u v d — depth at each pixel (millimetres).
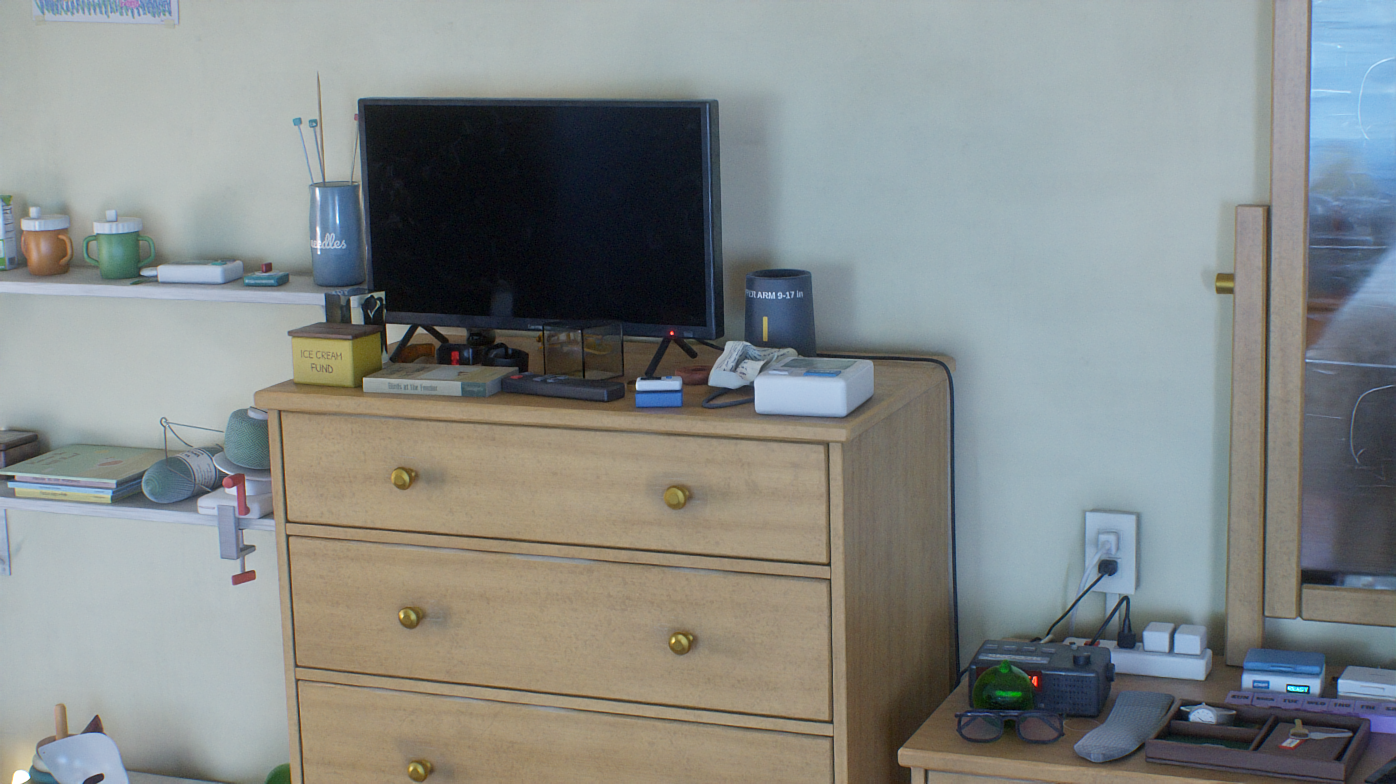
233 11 3758
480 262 3424
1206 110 3233
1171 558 3368
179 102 3826
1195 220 3266
